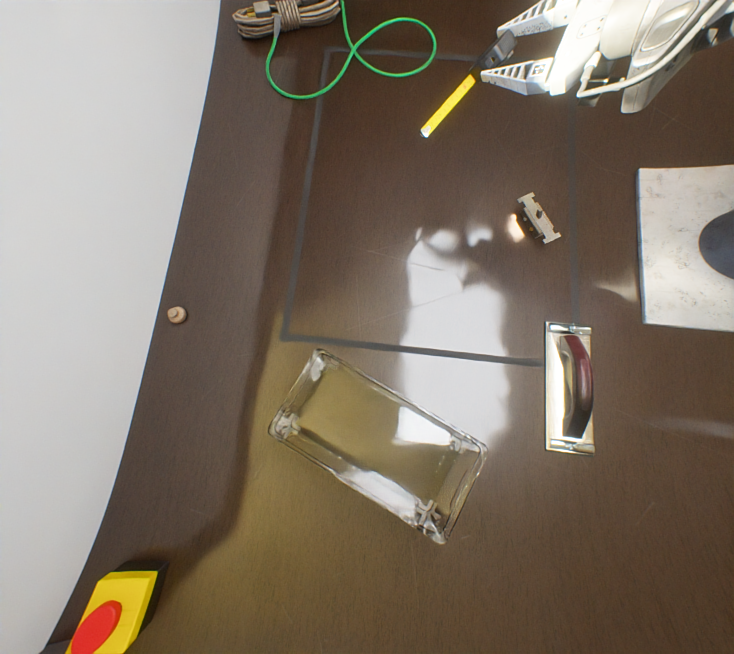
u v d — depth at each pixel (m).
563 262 0.781
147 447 0.711
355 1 0.937
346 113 0.869
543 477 0.690
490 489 0.687
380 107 0.872
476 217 0.807
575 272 0.776
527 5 0.923
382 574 0.659
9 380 0.495
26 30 0.509
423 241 0.796
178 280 0.784
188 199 0.826
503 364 0.736
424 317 0.759
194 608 0.655
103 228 0.606
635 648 0.643
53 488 0.580
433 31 0.916
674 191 0.799
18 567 0.570
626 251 0.785
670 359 0.735
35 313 0.511
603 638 0.643
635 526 0.674
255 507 0.685
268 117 0.870
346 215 0.812
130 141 0.651
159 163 0.732
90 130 0.573
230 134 0.861
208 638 0.646
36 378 0.524
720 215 0.781
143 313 0.725
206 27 0.876
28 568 0.583
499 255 0.787
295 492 0.690
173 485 0.696
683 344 0.741
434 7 0.930
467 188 0.823
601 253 0.785
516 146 0.844
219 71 0.899
